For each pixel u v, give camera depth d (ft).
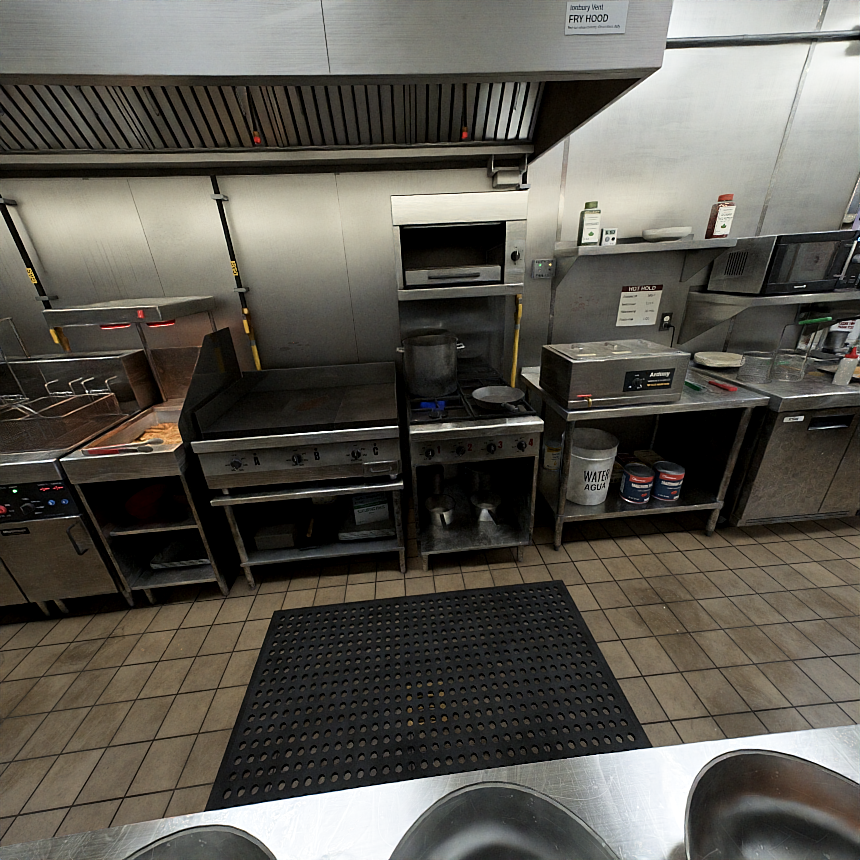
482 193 5.454
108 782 4.266
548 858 1.475
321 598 6.402
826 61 6.446
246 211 6.493
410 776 4.122
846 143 6.956
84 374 6.512
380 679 5.076
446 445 5.695
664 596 6.142
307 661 5.357
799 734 1.918
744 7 6.065
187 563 6.403
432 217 5.516
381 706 4.771
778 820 1.571
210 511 6.034
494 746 4.335
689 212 7.158
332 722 4.635
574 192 6.843
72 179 6.137
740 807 1.592
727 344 8.280
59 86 5.080
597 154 6.646
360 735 4.495
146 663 5.508
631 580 6.464
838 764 1.809
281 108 5.475
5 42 2.957
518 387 8.241
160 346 7.230
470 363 7.471
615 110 6.421
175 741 4.584
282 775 4.189
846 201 7.348
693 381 7.012
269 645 5.613
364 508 6.877
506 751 4.287
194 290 6.902
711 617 5.768
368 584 6.631
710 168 6.900
